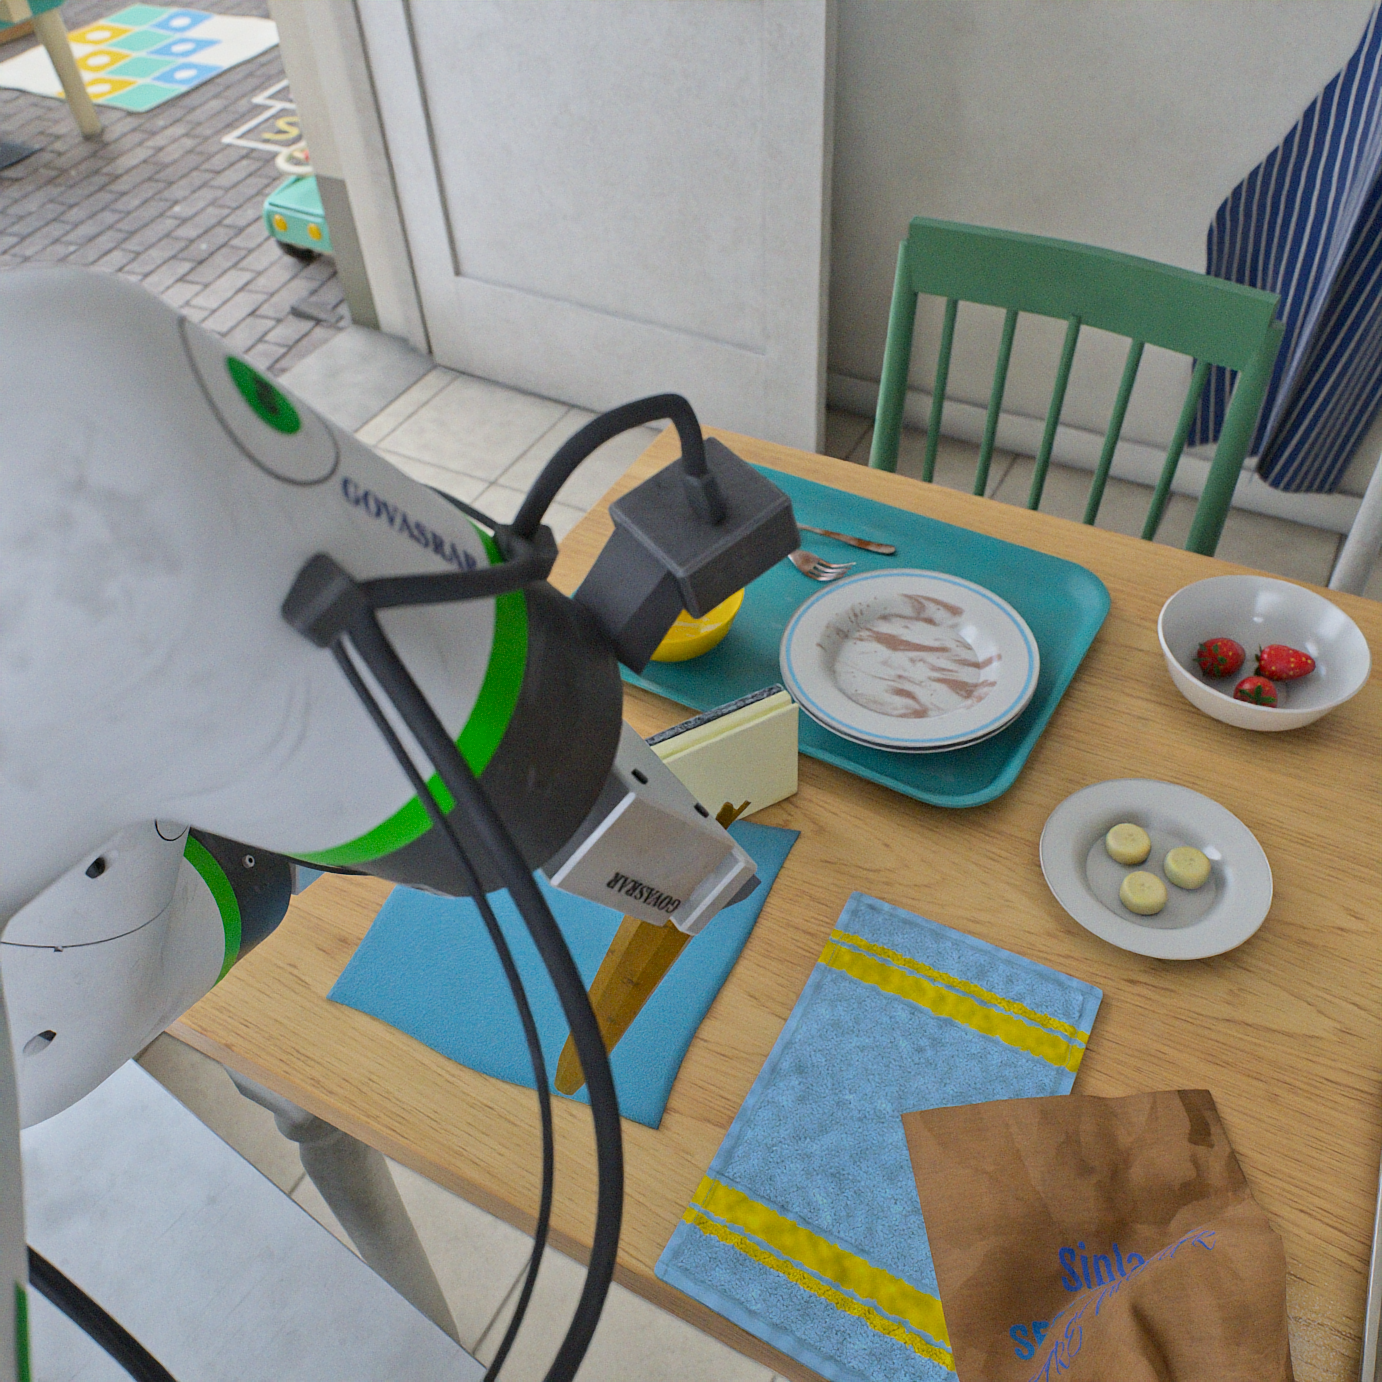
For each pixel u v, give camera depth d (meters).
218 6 4.756
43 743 0.249
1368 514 1.245
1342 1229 0.701
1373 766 0.932
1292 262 2.014
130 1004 0.554
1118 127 2.043
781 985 0.827
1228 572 1.091
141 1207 0.850
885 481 1.206
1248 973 0.816
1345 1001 0.799
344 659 0.269
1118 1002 0.806
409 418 2.709
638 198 2.296
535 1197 0.736
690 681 1.023
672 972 0.835
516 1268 1.450
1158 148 2.035
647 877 0.417
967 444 2.545
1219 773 0.934
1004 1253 0.687
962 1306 0.672
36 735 0.247
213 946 0.620
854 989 0.817
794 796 0.938
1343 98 1.829
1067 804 0.897
